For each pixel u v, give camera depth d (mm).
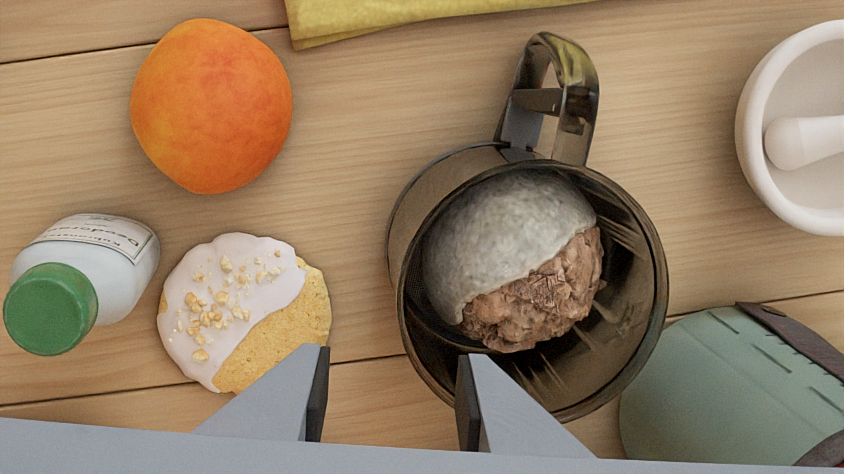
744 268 481
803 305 488
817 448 328
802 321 490
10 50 425
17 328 335
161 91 396
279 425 152
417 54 443
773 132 437
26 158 435
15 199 439
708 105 462
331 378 471
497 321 379
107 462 92
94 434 97
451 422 482
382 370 473
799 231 480
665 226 472
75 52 429
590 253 382
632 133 461
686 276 479
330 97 444
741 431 368
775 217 477
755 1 454
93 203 443
